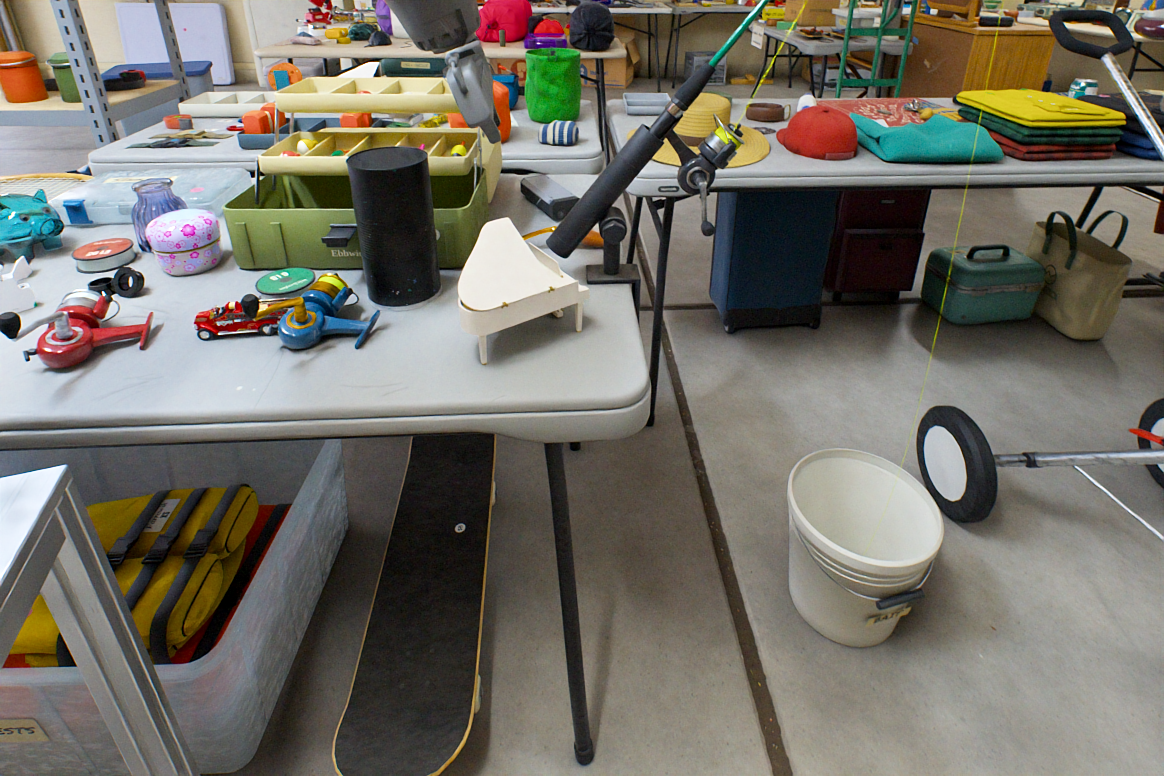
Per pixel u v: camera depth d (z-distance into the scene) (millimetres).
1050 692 1099
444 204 1118
